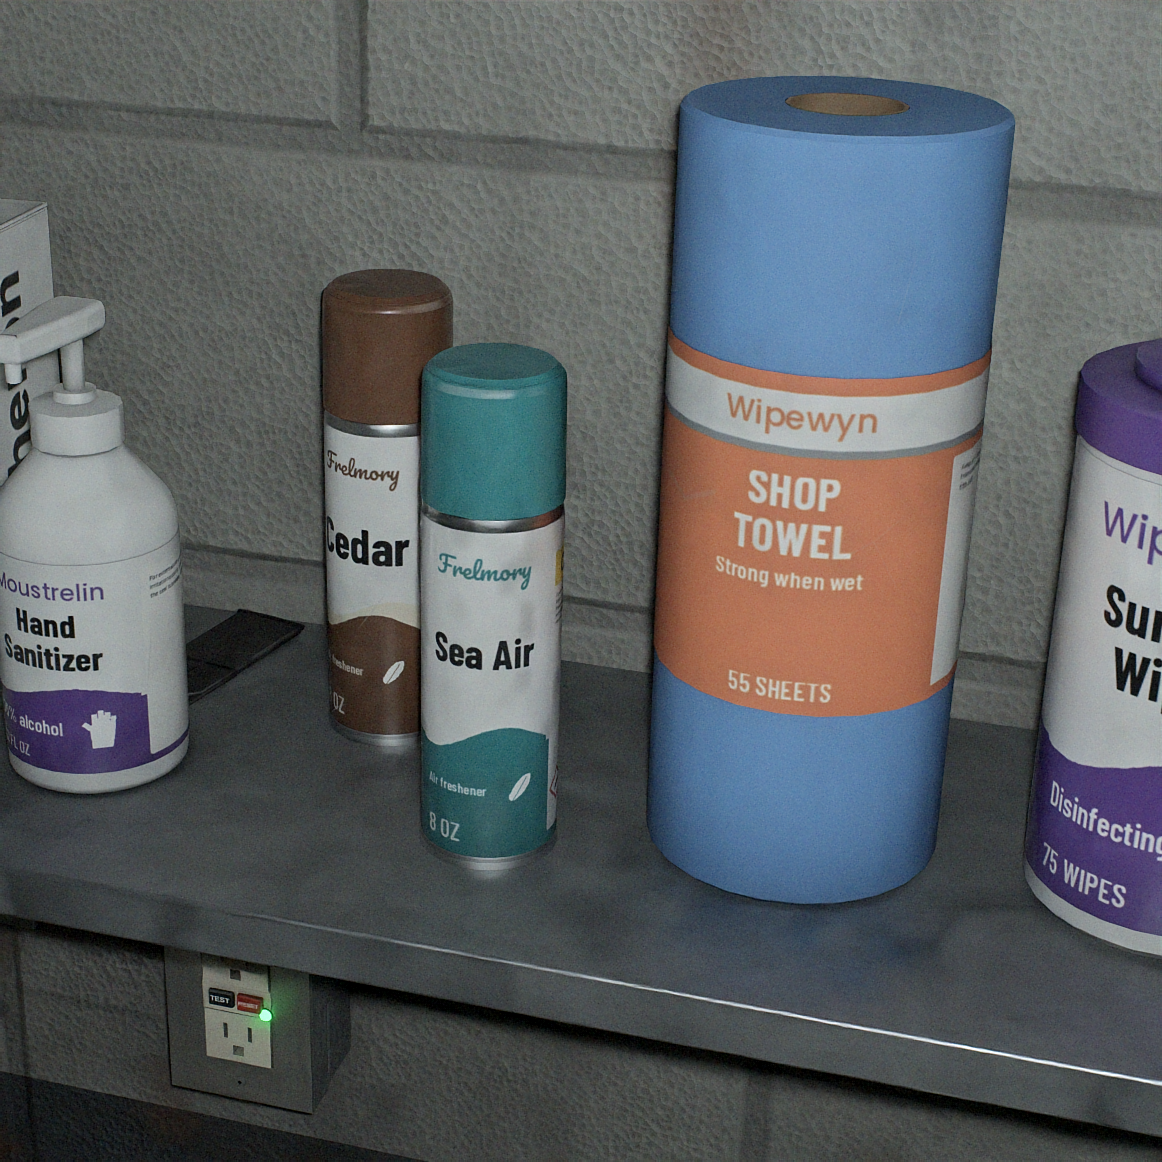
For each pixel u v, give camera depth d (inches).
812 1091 39.40
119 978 43.09
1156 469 26.40
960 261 26.67
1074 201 31.91
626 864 30.88
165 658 32.13
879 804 29.50
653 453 35.39
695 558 28.72
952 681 30.16
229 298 36.50
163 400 37.64
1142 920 28.64
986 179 26.52
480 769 29.99
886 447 27.20
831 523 27.54
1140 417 26.37
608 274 34.42
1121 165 31.52
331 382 32.08
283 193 35.47
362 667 33.62
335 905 29.64
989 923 29.68
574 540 36.42
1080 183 31.78
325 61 34.38
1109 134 31.40
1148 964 28.83
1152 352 27.75
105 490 30.89
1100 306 32.40
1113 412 26.77
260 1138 43.68
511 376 28.01
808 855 29.56
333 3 33.97
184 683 32.93
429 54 33.85
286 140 35.10
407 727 34.04
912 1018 27.50
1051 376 33.02
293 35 34.36
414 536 32.76
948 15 31.39
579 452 35.77
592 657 37.20
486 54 33.59
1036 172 31.90
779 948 28.94
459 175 34.48
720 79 32.70
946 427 27.57
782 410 27.09
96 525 30.68
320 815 31.96
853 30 31.86
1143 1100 26.56
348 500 32.59
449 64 33.82
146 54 35.21
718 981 28.16
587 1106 41.00
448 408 28.05
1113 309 32.36
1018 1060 26.84
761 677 28.63
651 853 31.19
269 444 37.38
